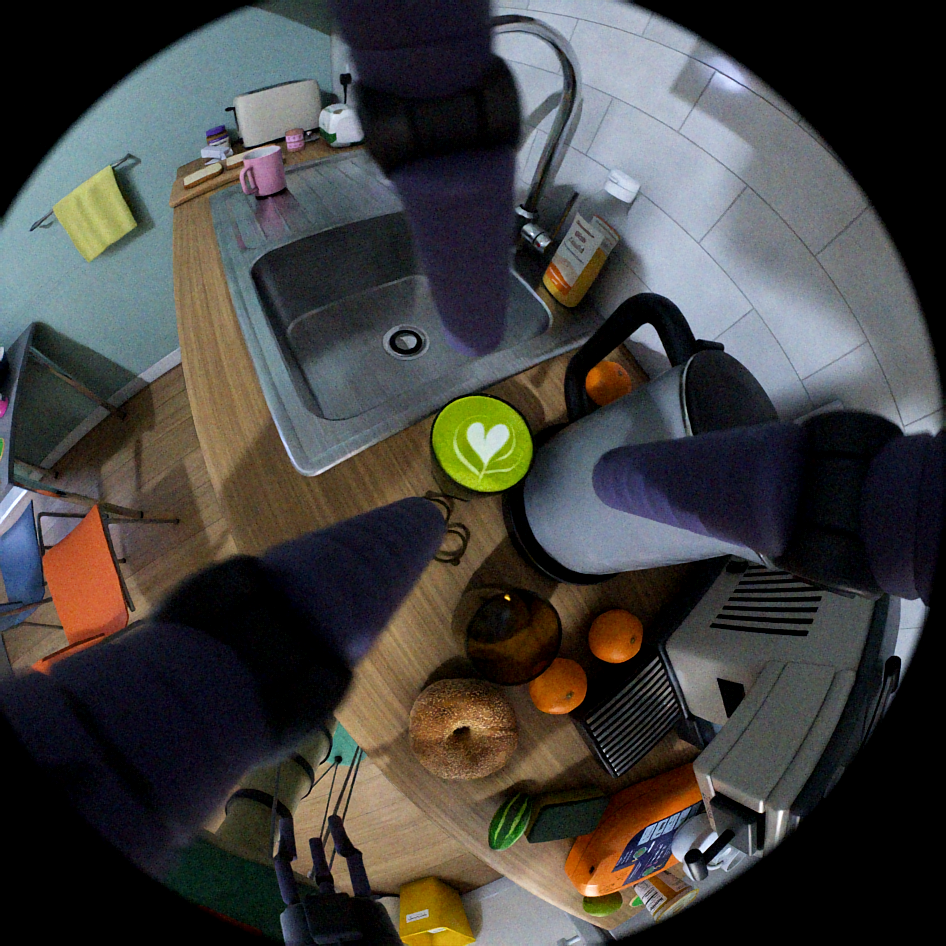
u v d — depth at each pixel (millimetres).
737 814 54
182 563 999
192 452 1130
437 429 236
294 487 295
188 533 1037
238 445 297
